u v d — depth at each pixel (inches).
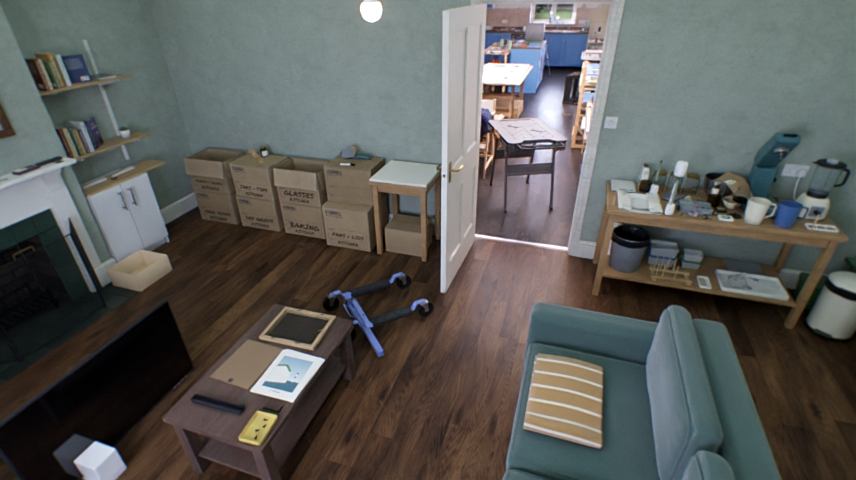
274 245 168.91
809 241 111.98
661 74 123.56
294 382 88.32
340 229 162.79
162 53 173.10
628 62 124.71
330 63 153.35
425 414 101.78
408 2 135.67
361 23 143.31
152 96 171.83
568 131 286.80
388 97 152.56
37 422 79.29
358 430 98.49
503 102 327.08
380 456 92.99
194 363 116.92
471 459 92.02
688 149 130.50
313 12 146.61
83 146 143.12
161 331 102.05
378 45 144.99
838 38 108.12
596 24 472.08
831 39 108.62
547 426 74.95
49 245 120.30
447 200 124.80
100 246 146.93
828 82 112.77
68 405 84.13
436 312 132.98
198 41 165.92
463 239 151.21
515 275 148.77
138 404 98.99
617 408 80.89
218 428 79.69
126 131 156.93
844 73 110.92
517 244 165.87
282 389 86.85
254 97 169.92
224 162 171.52
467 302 136.82
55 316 134.83
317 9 145.70
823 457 90.91
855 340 119.53
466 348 119.75
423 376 111.57
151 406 102.43
